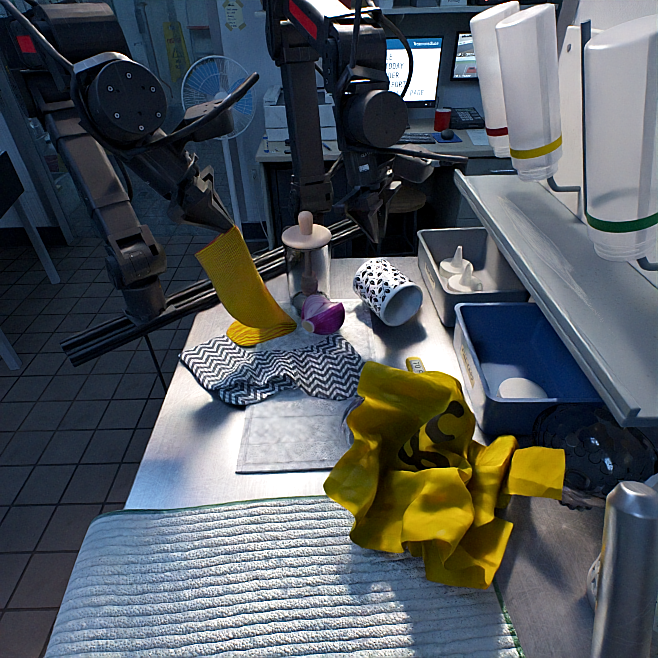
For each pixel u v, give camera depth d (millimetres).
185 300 767
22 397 1846
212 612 392
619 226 395
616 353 401
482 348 675
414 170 556
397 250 2798
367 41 518
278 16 681
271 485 501
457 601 394
